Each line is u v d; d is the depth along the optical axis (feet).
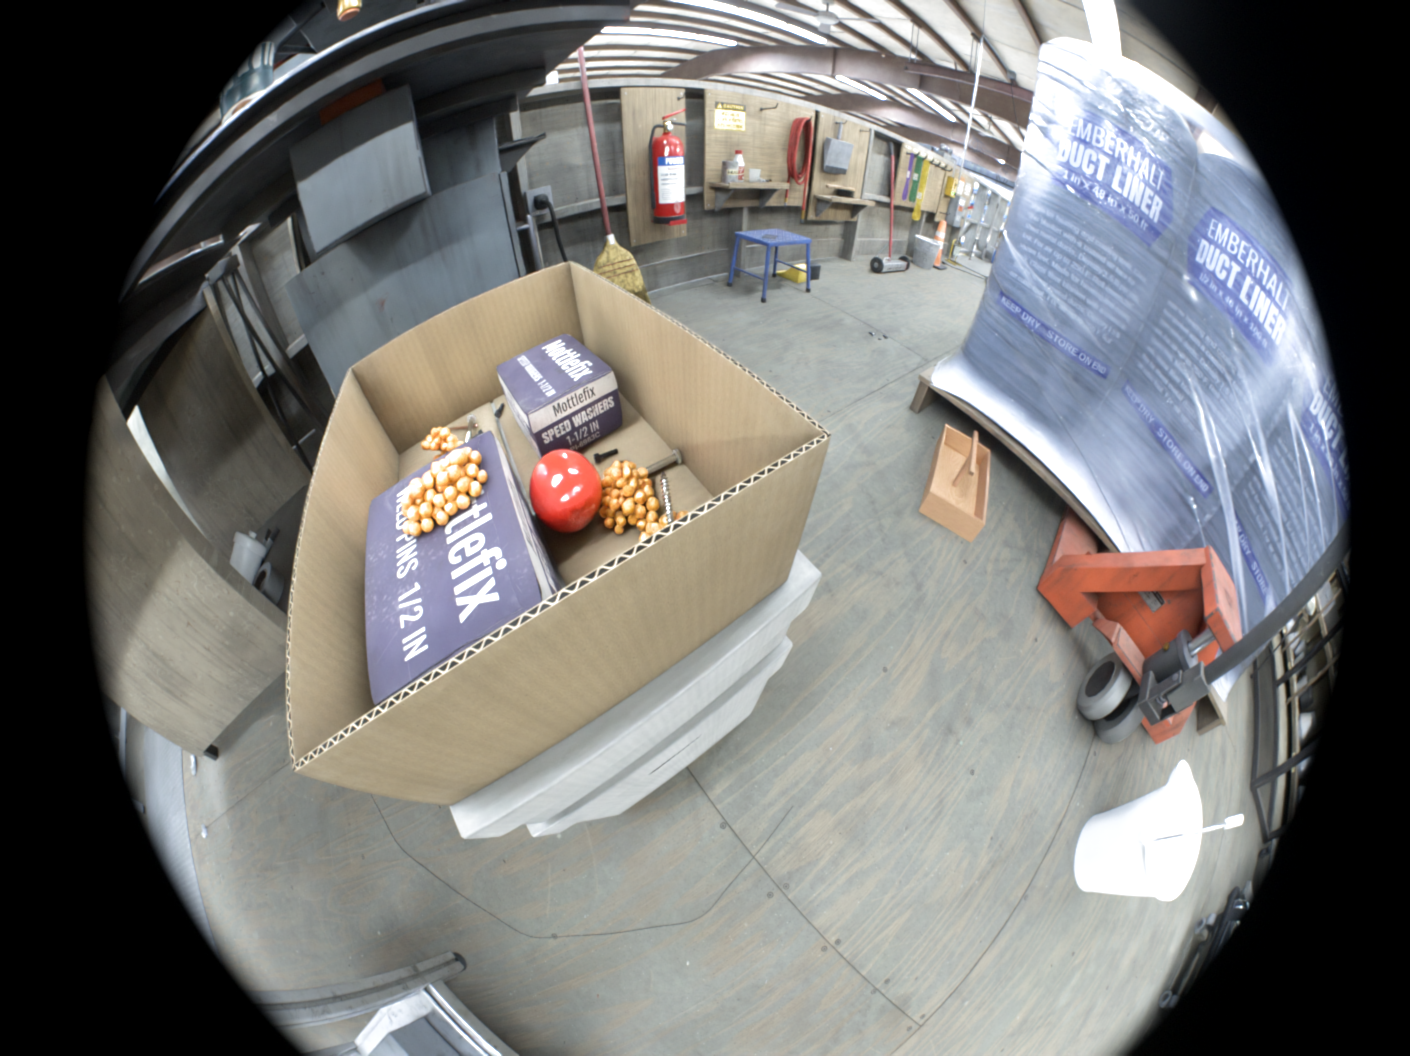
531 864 1.521
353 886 1.043
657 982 1.166
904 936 1.259
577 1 0.487
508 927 1.247
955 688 2.178
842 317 5.545
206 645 0.848
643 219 4.563
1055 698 2.026
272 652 1.470
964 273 9.545
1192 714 1.490
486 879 1.406
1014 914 1.153
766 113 4.141
